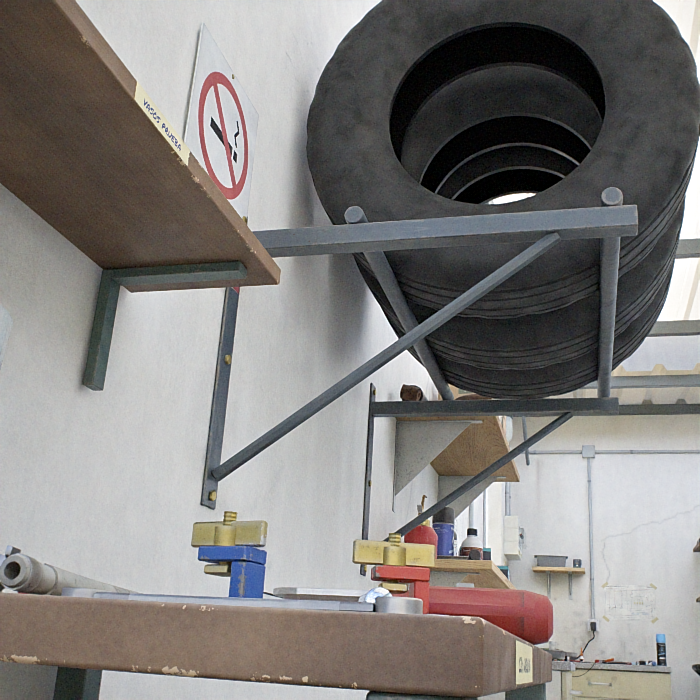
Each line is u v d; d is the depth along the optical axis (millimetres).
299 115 1536
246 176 1258
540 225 1107
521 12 1461
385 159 1420
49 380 787
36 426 766
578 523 5359
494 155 1902
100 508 863
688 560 5124
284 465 1400
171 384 1023
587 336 1549
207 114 1129
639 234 1297
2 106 612
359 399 1885
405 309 1465
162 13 1028
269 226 1368
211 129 1141
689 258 4241
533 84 1695
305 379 1521
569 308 1516
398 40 1487
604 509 5349
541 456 5561
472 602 483
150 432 969
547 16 1444
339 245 1176
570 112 1666
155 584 968
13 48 551
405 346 1107
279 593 555
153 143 648
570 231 1100
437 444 2207
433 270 1324
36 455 764
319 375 1603
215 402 1133
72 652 273
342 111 1457
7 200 735
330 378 1673
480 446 2453
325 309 1655
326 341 1654
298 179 1519
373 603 274
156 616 270
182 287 902
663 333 4943
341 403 1743
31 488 755
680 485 5283
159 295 1001
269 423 1340
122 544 902
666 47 1344
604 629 5111
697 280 4477
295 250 1199
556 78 1684
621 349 1718
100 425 869
